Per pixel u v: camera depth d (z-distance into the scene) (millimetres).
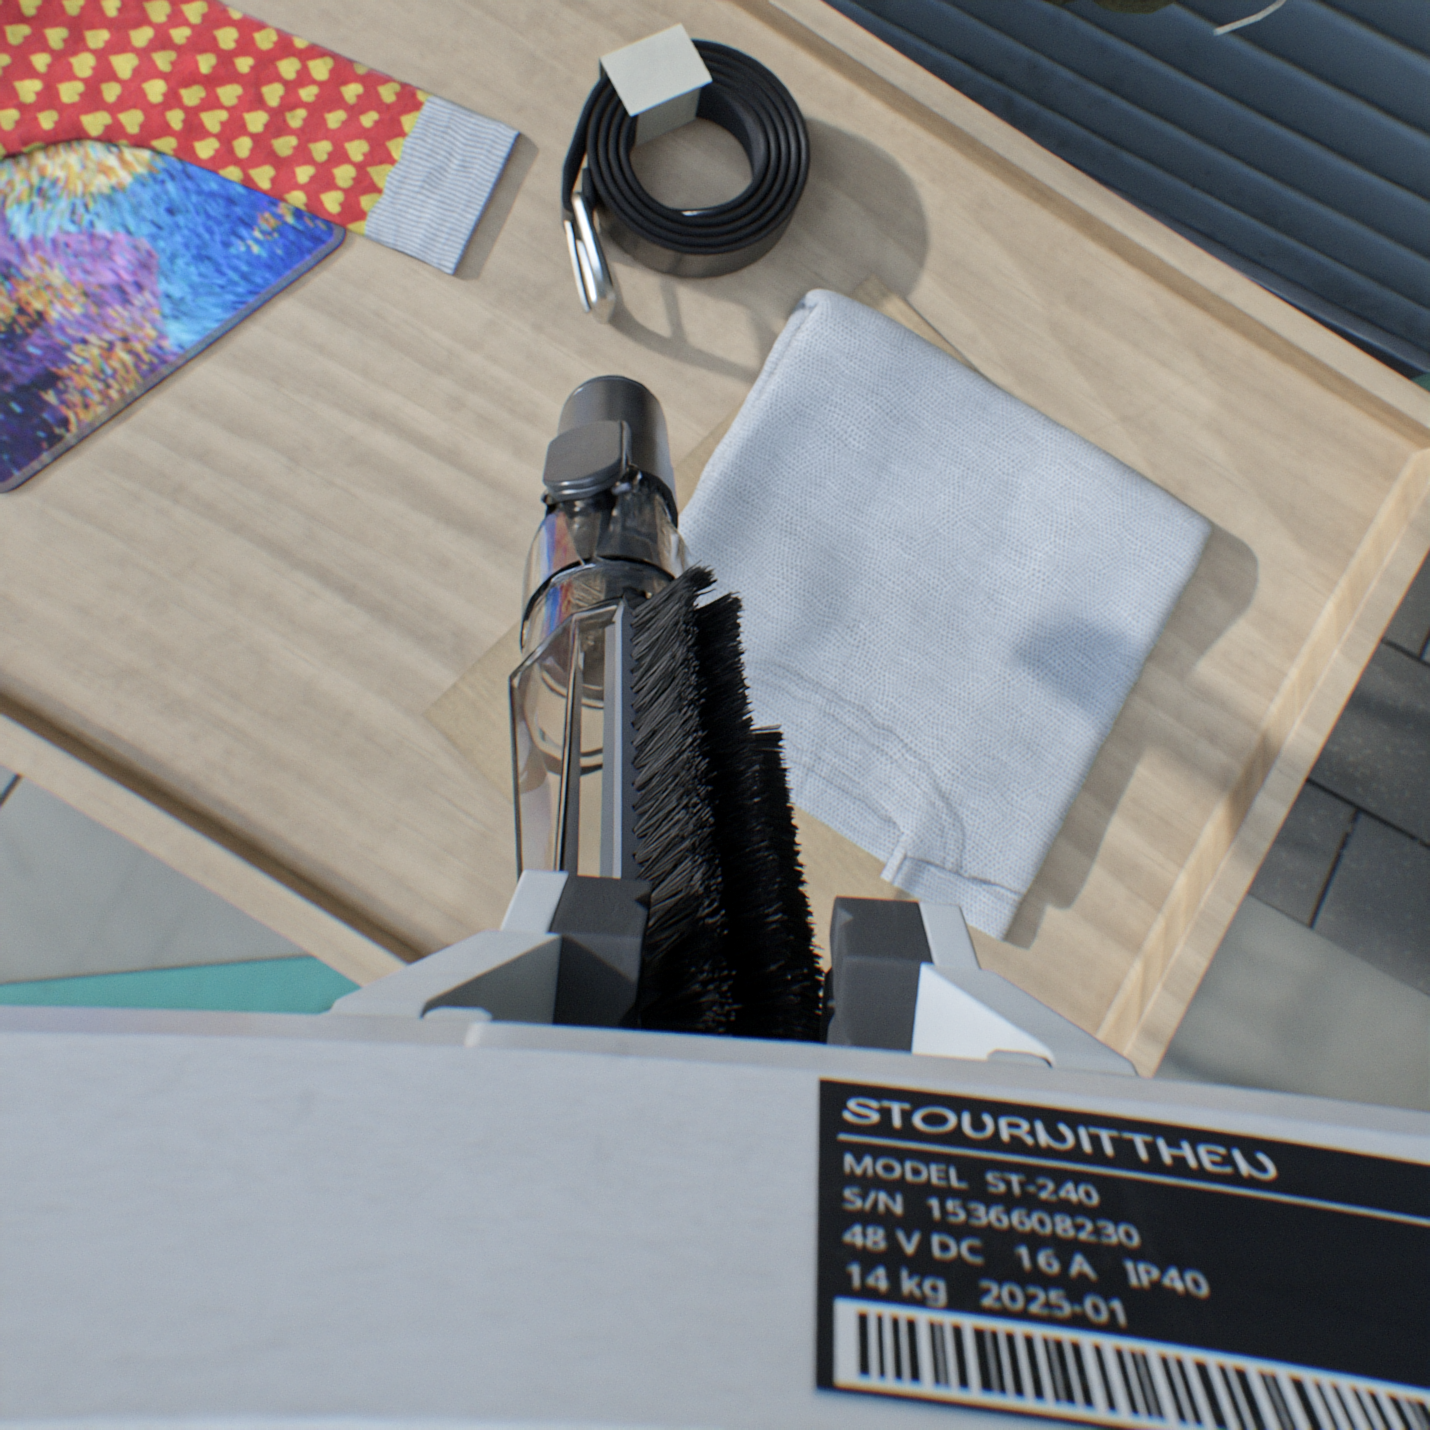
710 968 154
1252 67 1069
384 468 520
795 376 517
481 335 532
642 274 543
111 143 525
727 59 526
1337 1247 96
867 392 523
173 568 506
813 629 514
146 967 1200
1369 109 1056
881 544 522
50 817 1211
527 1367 79
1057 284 561
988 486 531
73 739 491
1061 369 555
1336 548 554
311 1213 89
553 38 555
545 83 552
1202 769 533
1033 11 1139
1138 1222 95
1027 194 562
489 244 538
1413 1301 92
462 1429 76
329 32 546
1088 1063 128
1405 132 1059
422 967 134
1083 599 525
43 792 1214
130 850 1213
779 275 549
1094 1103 108
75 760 472
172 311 519
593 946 144
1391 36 978
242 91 531
